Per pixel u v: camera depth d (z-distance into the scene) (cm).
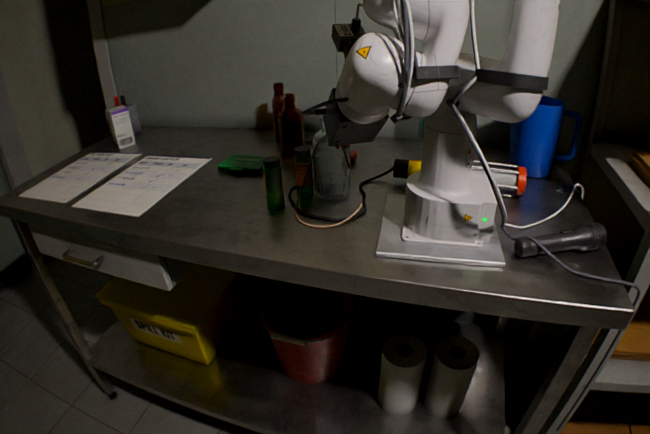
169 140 113.6
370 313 134.2
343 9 92.7
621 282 49.2
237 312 130.4
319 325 123.6
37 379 132.4
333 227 67.3
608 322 46.8
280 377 111.9
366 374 111.7
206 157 98.9
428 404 98.3
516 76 40.9
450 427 93.8
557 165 87.8
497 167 87.1
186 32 108.3
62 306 104.8
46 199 82.5
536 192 75.8
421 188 60.0
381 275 55.7
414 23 40.7
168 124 127.4
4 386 126.7
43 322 161.8
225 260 63.2
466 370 85.8
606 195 93.6
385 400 97.5
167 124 127.6
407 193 61.7
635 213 60.1
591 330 50.8
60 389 129.5
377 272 56.3
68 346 149.8
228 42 106.4
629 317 45.3
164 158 99.9
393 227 64.9
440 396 92.8
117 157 103.6
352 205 73.7
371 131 56.3
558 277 52.4
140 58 117.5
